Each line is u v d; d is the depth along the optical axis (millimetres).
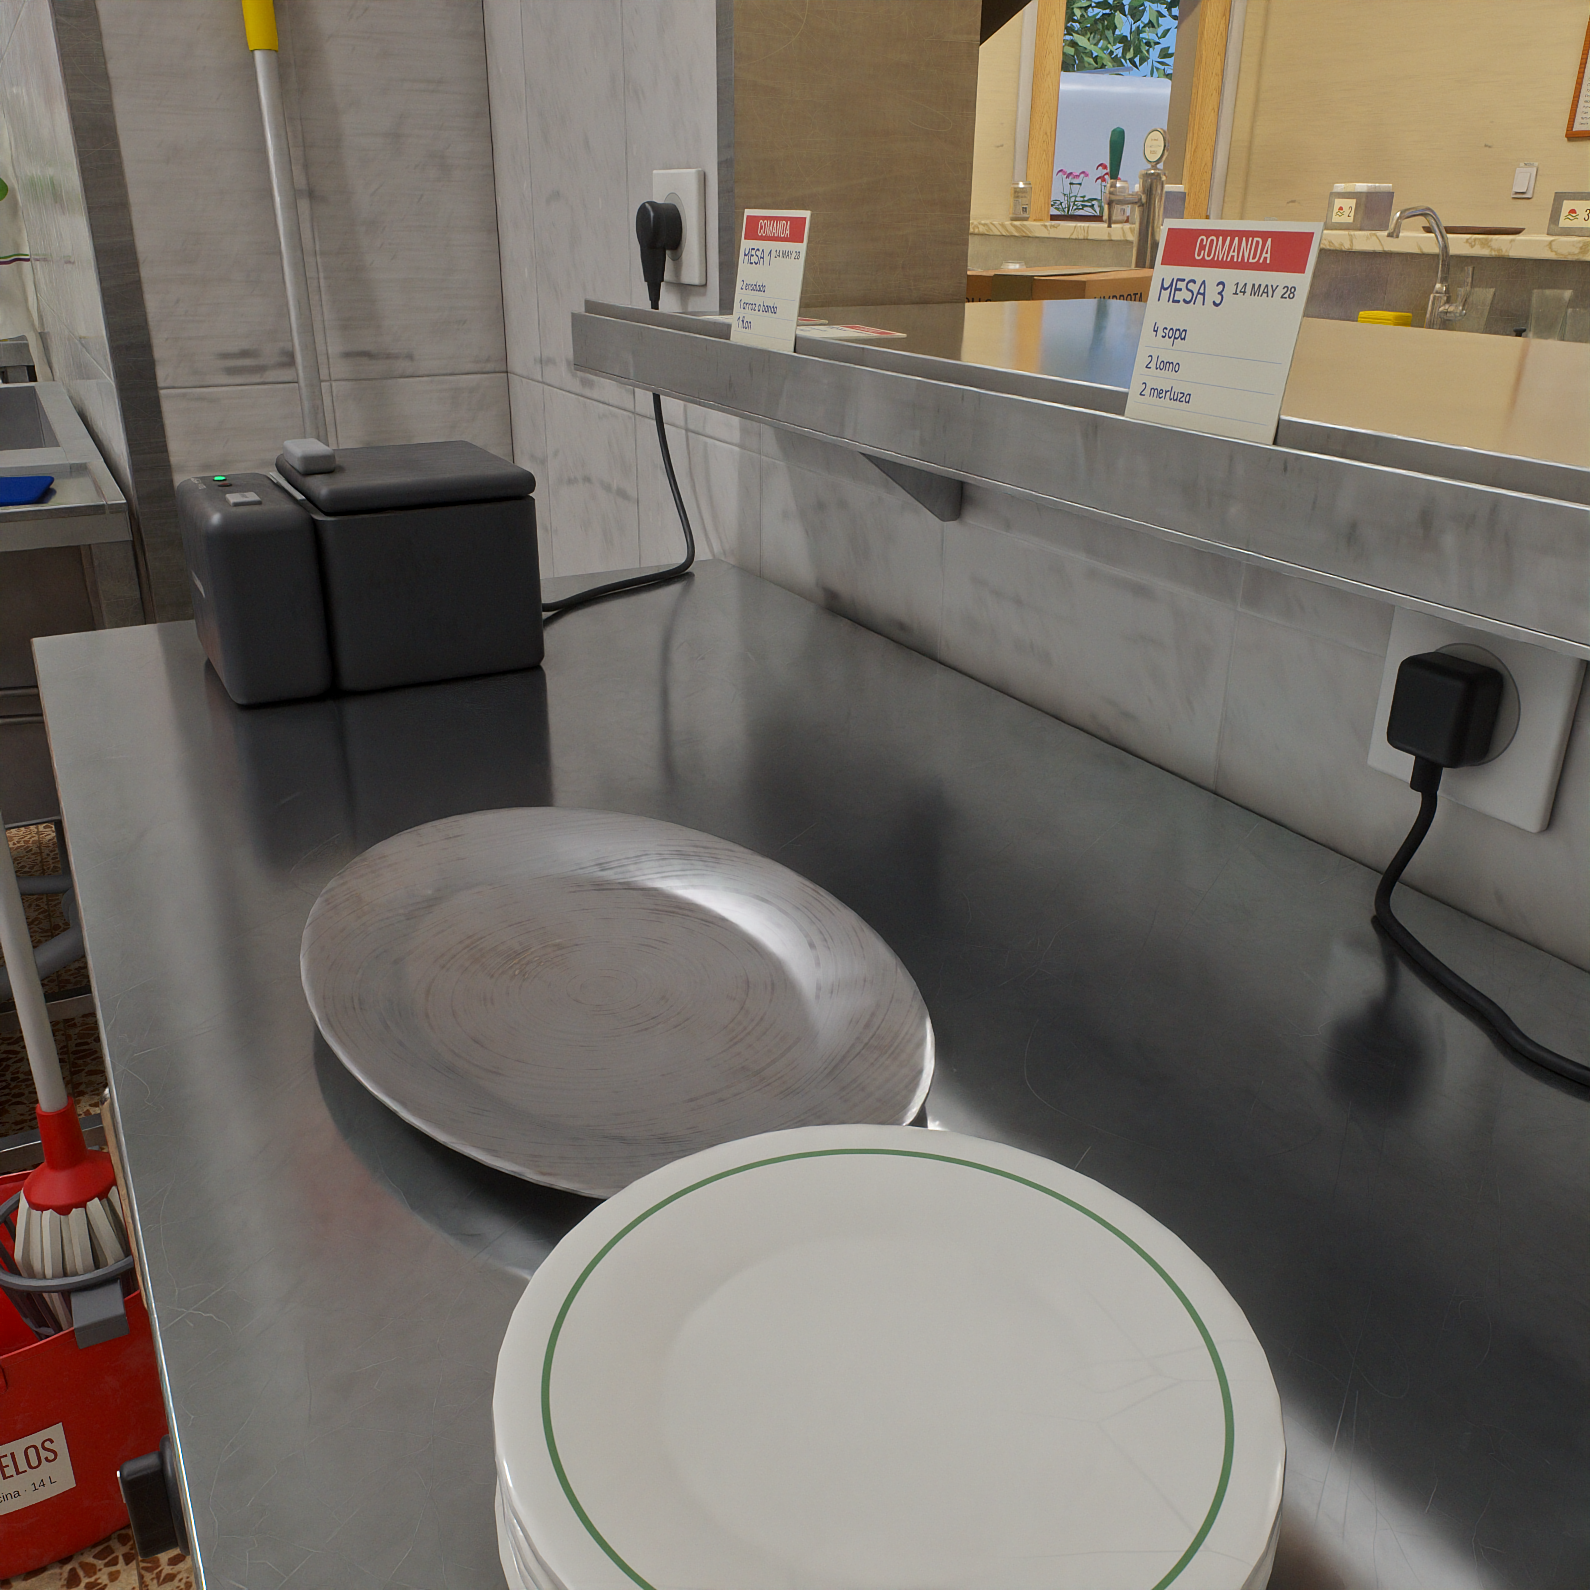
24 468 1647
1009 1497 272
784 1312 317
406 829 661
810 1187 348
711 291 1113
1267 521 474
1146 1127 452
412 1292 382
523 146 1415
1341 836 655
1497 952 560
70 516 1446
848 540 998
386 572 818
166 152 1357
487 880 595
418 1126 420
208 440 1464
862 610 998
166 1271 389
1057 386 571
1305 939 568
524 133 1406
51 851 2670
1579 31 4077
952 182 1120
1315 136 4924
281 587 793
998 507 838
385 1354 362
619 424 1327
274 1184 423
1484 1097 469
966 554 875
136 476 1442
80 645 925
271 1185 423
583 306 1353
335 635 822
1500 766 565
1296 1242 403
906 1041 465
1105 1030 505
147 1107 458
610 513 1389
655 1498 267
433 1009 503
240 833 655
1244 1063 486
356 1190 421
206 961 546
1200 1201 419
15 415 2335
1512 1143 446
